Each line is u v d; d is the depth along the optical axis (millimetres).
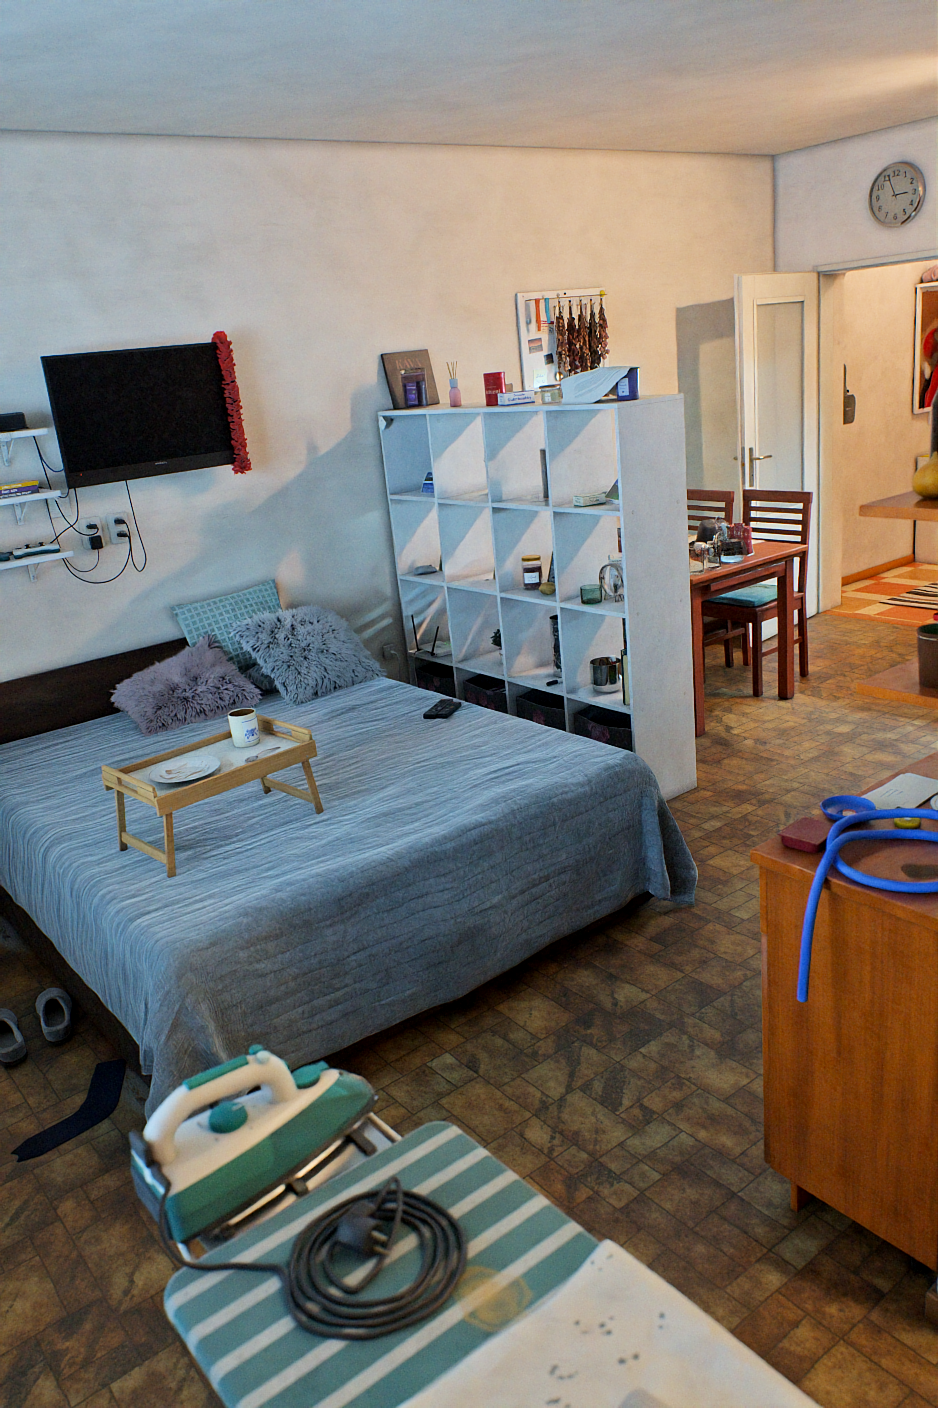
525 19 3070
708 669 5825
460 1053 2851
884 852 1992
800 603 5406
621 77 3880
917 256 5608
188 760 3015
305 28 2948
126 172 4007
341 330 4668
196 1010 2484
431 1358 966
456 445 4659
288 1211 1151
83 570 4189
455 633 4851
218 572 4533
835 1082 2055
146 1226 2375
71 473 3976
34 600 4098
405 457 4948
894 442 7371
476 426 4705
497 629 4773
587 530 4218
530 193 5137
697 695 4816
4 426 3780
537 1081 2713
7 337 3867
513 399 4221
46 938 3295
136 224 4064
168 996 2468
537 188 5156
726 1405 895
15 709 4094
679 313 5890
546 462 4045
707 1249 2168
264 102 3716
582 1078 2707
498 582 4471
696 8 3132
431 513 5095
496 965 3005
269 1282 1064
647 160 5543
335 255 4584
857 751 4541
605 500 4027
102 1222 2399
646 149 5466
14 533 4008
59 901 3033
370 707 4049
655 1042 2815
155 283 4149
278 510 4647
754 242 6147
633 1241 2206
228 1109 1197
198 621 4411
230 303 4344
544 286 5293
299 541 4738
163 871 2873
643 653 4006
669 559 3995
